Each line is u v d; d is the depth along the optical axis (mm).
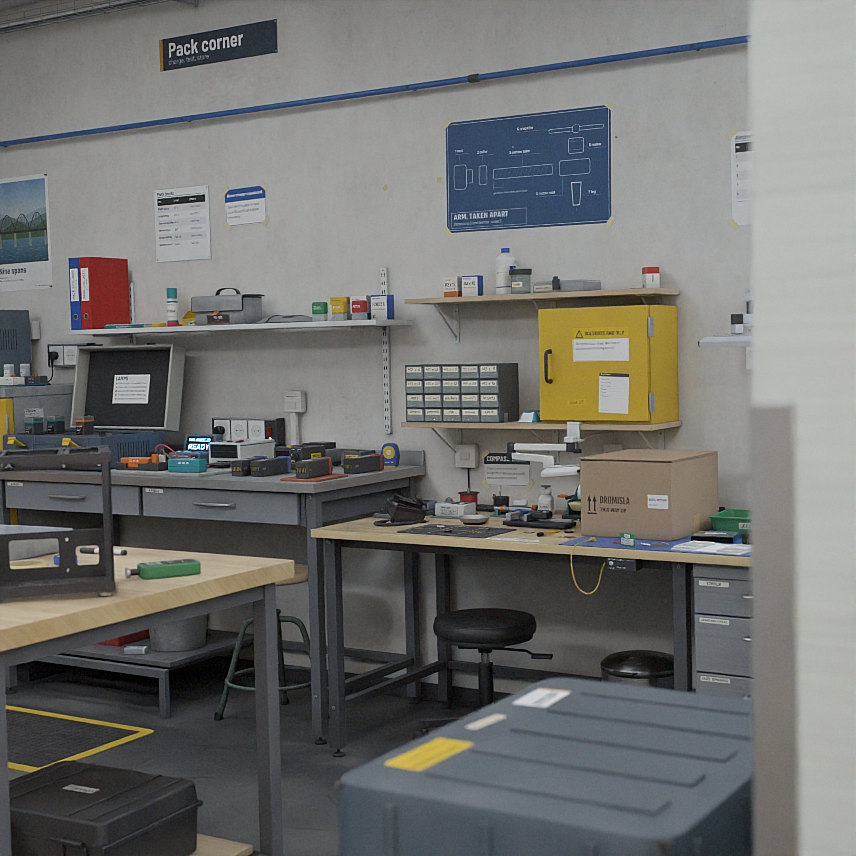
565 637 4950
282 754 4630
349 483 4799
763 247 1118
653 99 4646
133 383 5763
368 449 5330
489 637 4374
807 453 1109
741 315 4077
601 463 4169
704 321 4600
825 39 1082
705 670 3864
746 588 3786
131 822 2992
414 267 5189
